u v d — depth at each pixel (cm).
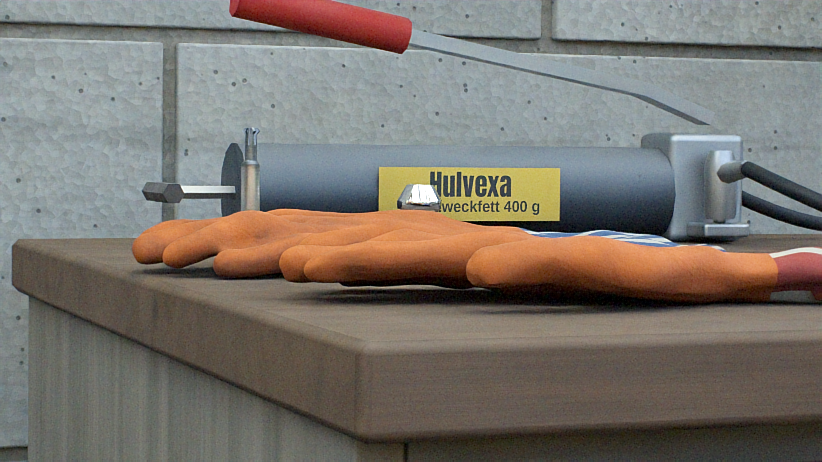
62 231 117.3
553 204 113.2
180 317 76.1
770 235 127.7
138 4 118.5
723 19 132.2
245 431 71.4
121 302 85.8
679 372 60.4
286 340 63.3
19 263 109.9
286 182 107.7
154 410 84.4
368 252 69.5
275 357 64.4
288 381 63.1
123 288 85.4
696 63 131.8
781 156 134.5
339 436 61.5
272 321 65.3
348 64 123.2
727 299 72.1
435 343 57.8
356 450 60.5
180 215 119.8
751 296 72.0
